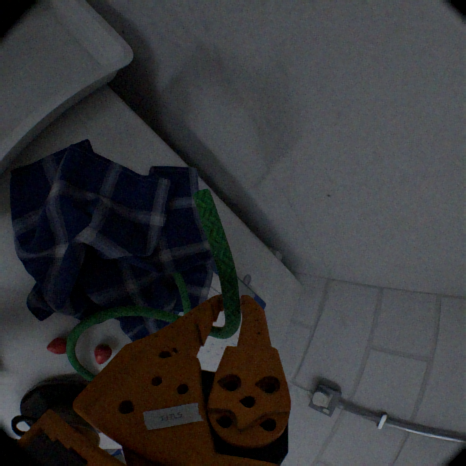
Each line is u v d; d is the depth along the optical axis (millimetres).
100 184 167
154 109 279
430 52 56
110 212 167
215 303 100
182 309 254
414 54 68
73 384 115
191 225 260
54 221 117
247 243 366
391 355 365
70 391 114
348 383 394
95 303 149
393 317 429
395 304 447
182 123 293
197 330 79
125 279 189
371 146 181
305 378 486
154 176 207
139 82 225
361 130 171
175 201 246
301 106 184
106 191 175
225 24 118
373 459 179
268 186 360
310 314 631
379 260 390
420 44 57
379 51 86
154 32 136
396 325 408
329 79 139
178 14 111
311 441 319
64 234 132
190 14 111
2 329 72
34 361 93
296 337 607
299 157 260
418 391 242
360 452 217
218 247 95
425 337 321
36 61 68
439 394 191
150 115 298
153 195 208
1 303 77
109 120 165
